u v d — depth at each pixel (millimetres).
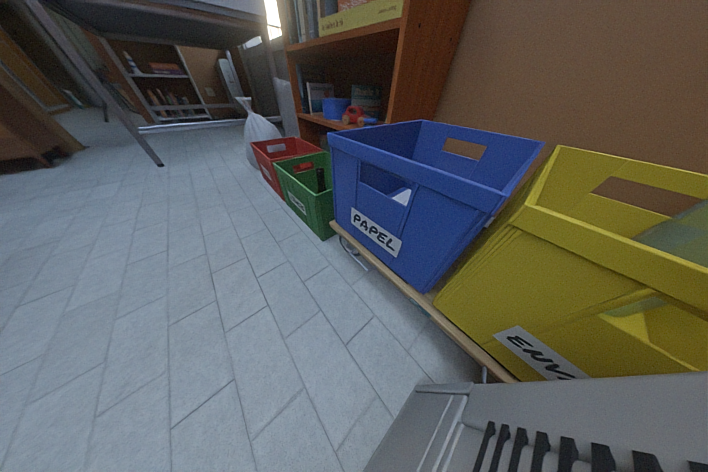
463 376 314
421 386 264
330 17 453
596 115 360
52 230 550
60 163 969
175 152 1174
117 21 935
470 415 131
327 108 680
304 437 251
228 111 2284
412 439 177
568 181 296
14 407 251
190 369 303
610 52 318
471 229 170
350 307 404
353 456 239
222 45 1559
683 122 294
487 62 450
